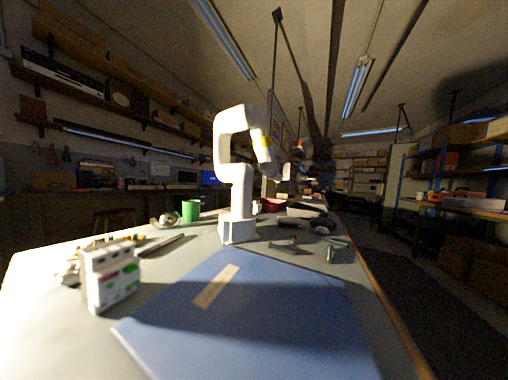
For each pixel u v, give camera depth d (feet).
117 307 0.601
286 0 3.753
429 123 9.804
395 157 8.146
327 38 4.039
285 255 1.128
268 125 4.189
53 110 3.868
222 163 1.524
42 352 0.438
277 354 0.451
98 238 1.030
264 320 0.560
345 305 0.655
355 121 10.258
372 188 14.569
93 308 0.552
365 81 6.402
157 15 4.281
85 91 3.913
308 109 9.028
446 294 3.656
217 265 0.904
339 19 4.105
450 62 5.234
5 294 0.631
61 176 3.053
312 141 15.424
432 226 5.634
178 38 4.947
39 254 0.944
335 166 16.395
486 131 4.561
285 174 5.339
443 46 4.682
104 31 4.584
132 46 5.253
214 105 9.226
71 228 4.341
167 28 4.637
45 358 0.424
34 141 3.623
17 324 0.512
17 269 0.792
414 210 7.835
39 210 2.798
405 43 4.659
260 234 1.557
